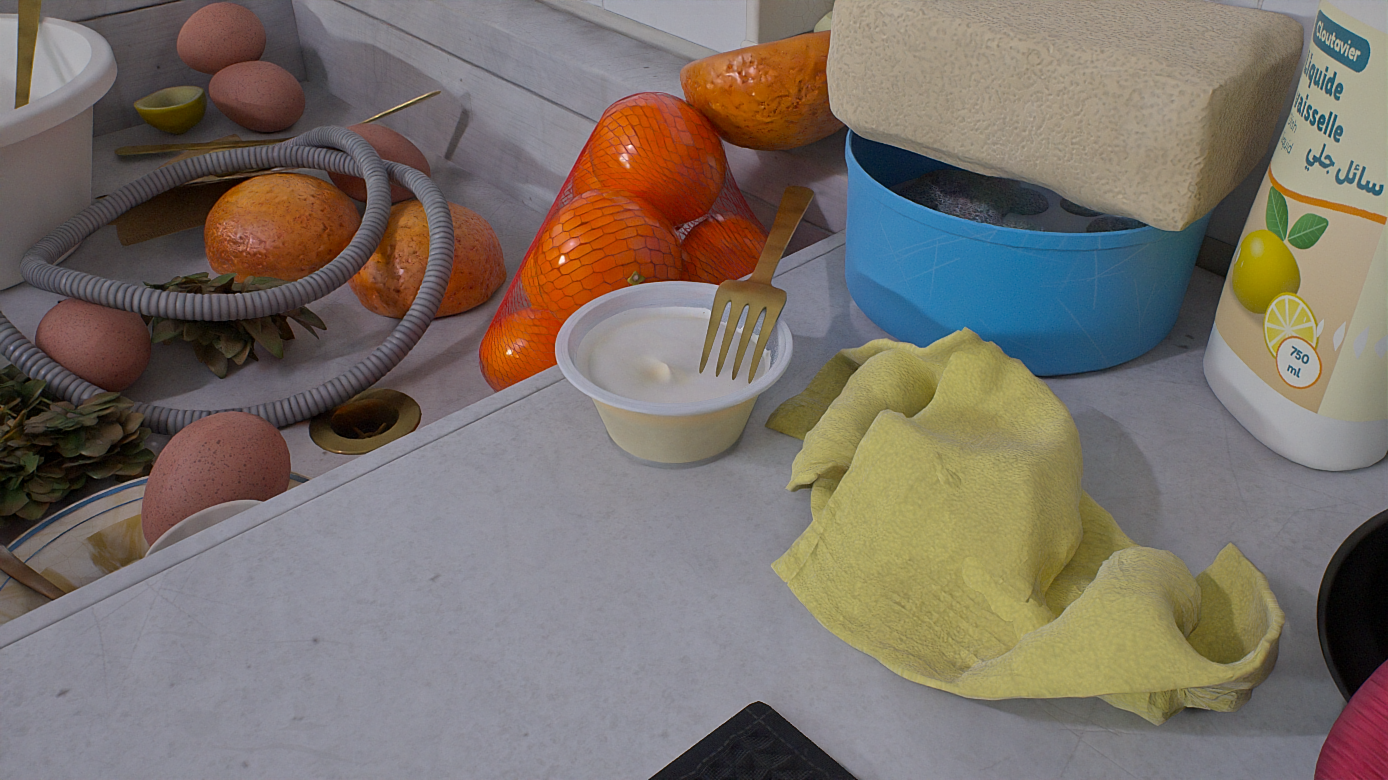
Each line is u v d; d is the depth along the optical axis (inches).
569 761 13.21
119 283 26.19
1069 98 17.40
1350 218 15.50
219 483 21.43
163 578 15.56
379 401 27.46
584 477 17.24
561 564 15.77
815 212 26.29
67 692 14.02
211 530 16.44
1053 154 17.93
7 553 22.13
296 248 31.35
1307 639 14.67
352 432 27.64
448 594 15.32
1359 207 15.36
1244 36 17.23
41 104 28.95
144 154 38.72
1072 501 14.86
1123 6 18.45
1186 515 16.55
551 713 13.75
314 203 31.89
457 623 14.91
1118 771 13.09
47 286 26.60
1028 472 14.70
